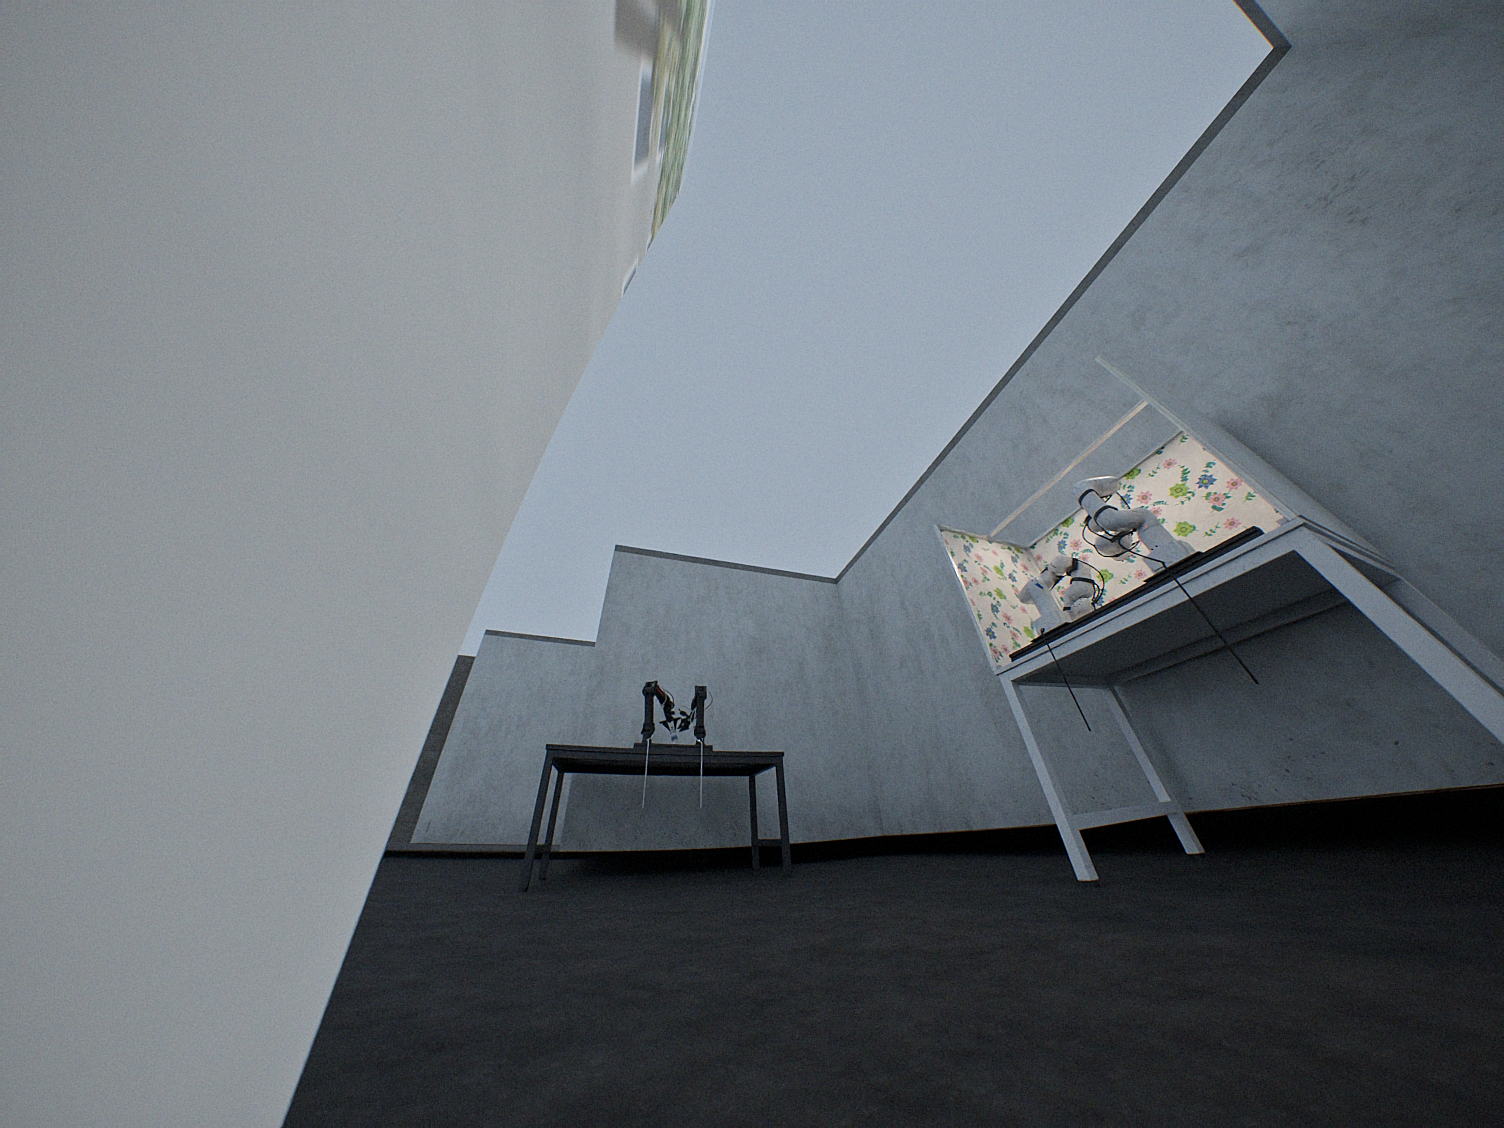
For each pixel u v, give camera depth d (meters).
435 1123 0.335
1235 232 1.621
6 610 0.110
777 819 3.264
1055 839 3.068
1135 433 1.985
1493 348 0.990
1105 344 2.184
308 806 0.256
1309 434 1.358
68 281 0.112
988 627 1.904
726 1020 0.548
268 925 0.228
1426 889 0.715
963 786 2.738
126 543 0.140
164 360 0.143
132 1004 0.154
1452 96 1.072
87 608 0.130
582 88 0.535
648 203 1.426
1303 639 1.313
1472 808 1.603
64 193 0.107
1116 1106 0.313
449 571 0.438
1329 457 1.302
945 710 3.044
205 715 0.180
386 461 0.298
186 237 0.141
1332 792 1.187
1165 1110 0.301
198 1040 0.185
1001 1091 0.352
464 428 0.418
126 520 0.139
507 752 5.149
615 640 3.784
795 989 0.651
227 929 0.199
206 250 0.149
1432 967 0.443
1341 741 1.188
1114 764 1.859
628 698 3.497
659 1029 0.526
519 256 0.463
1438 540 1.057
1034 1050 0.411
